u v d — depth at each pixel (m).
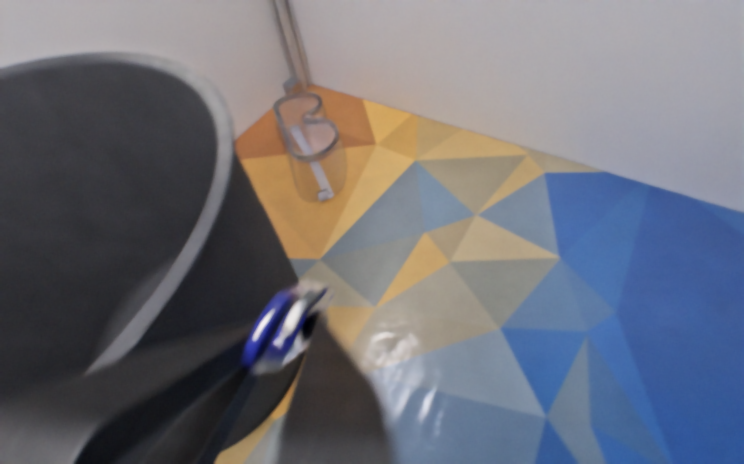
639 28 0.329
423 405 0.317
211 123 0.222
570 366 0.328
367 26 0.488
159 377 0.065
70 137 0.268
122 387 0.060
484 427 0.304
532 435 0.297
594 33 0.351
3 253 0.274
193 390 0.072
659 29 0.322
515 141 0.509
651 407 0.303
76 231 0.317
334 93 0.629
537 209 0.440
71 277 0.327
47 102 0.244
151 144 0.288
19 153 0.257
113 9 0.349
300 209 0.470
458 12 0.406
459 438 0.300
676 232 0.405
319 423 0.053
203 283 0.142
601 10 0.333
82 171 0.291
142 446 0.153
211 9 0.442
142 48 0.388
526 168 0.483
